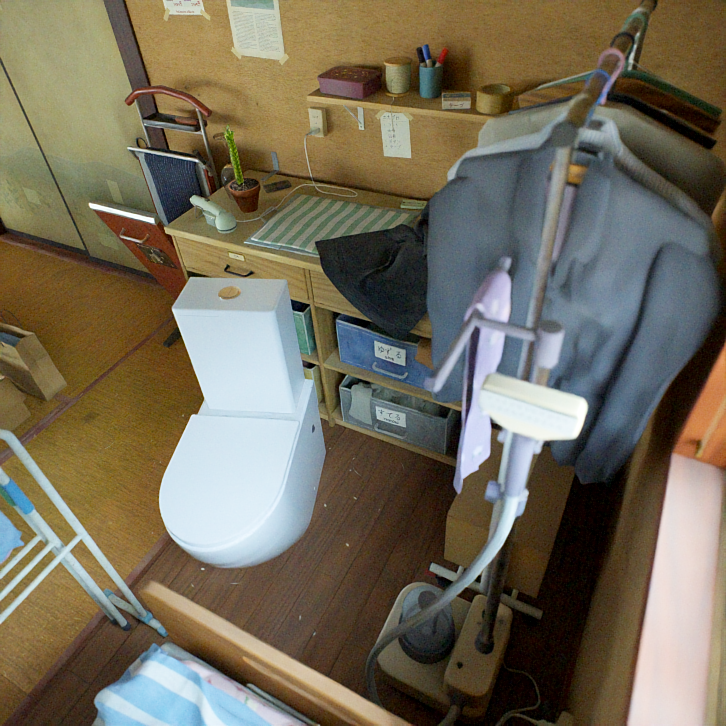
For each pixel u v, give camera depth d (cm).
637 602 93.0
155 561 191.2
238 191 192.7
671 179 100.1
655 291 86.5
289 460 168.6
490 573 159.7
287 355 170.1
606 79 88.2
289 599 178.9
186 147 241.1
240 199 195.6
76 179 293.1
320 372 223.0
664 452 113.8
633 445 103.0
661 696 67.3
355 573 184.0
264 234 186.9
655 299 87.2
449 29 163.4
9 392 230.3
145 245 224.8
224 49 202.2
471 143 181.7
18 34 246.7
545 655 162.5
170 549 194.2
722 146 150.2
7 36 250.6
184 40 207.7
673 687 67.9
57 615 179.5
